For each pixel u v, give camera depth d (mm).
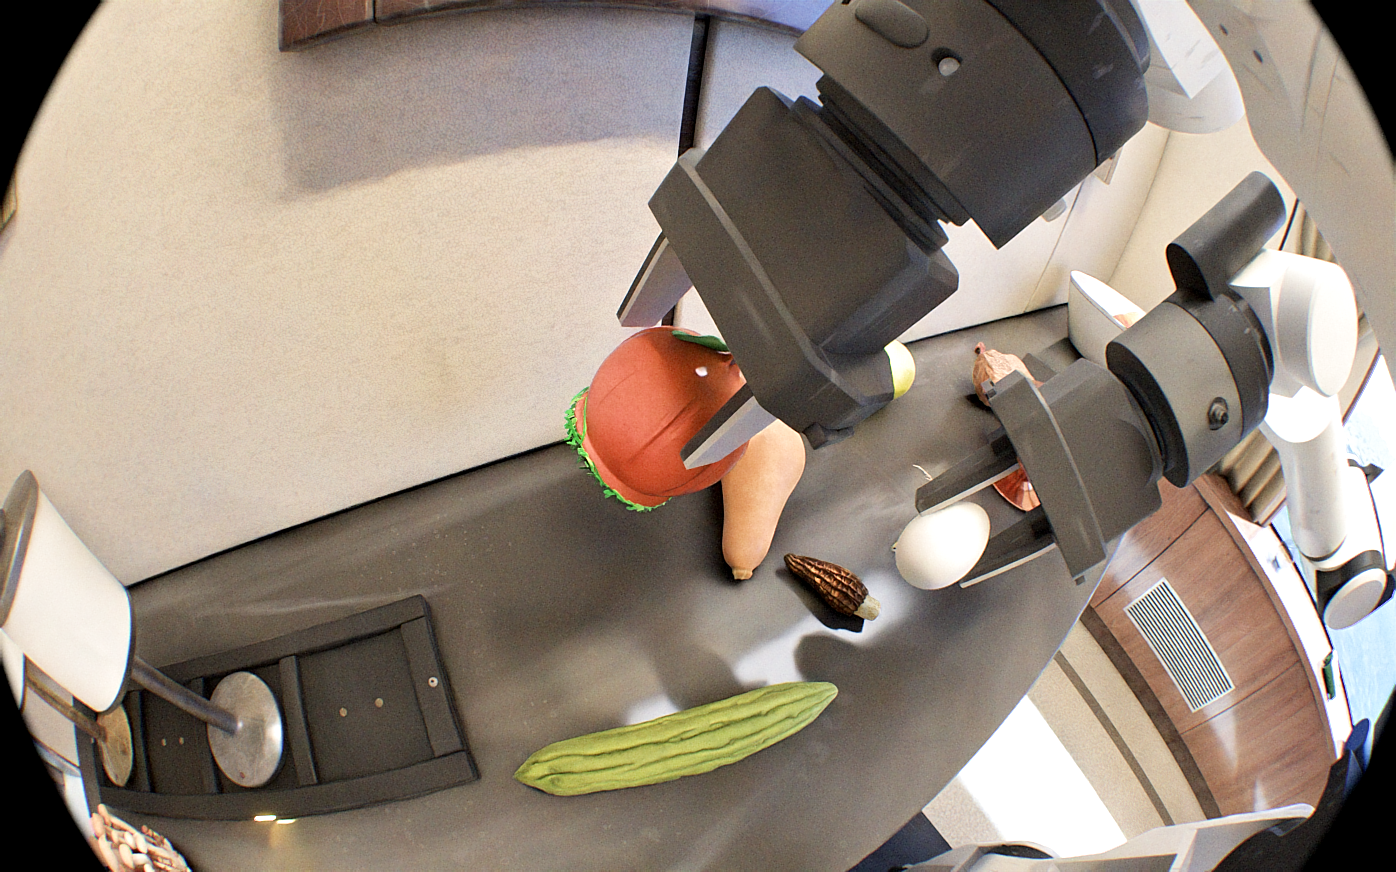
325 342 206
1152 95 70
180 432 161
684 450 189
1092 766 809
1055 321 771
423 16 114
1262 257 95
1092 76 55
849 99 95
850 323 119
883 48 74
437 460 311
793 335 125
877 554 339
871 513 368
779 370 130
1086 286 716
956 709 251
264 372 189
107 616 53
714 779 216
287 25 73
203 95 74
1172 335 134
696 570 314
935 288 117
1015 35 57
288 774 144
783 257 126
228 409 182
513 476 347
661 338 210
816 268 119
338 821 142
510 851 165
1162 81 57
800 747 233
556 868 164
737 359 140
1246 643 555
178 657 156
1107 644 1085
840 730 242
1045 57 57
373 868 129
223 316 152
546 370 314
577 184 235
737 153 130
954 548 207
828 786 215
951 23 62
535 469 355
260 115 106
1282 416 121
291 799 129
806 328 124
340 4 82
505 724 219
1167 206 748
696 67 220
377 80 135
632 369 202
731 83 230
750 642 281
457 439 310
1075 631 1162
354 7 87
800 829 196
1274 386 103
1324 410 82
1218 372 113
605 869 169
